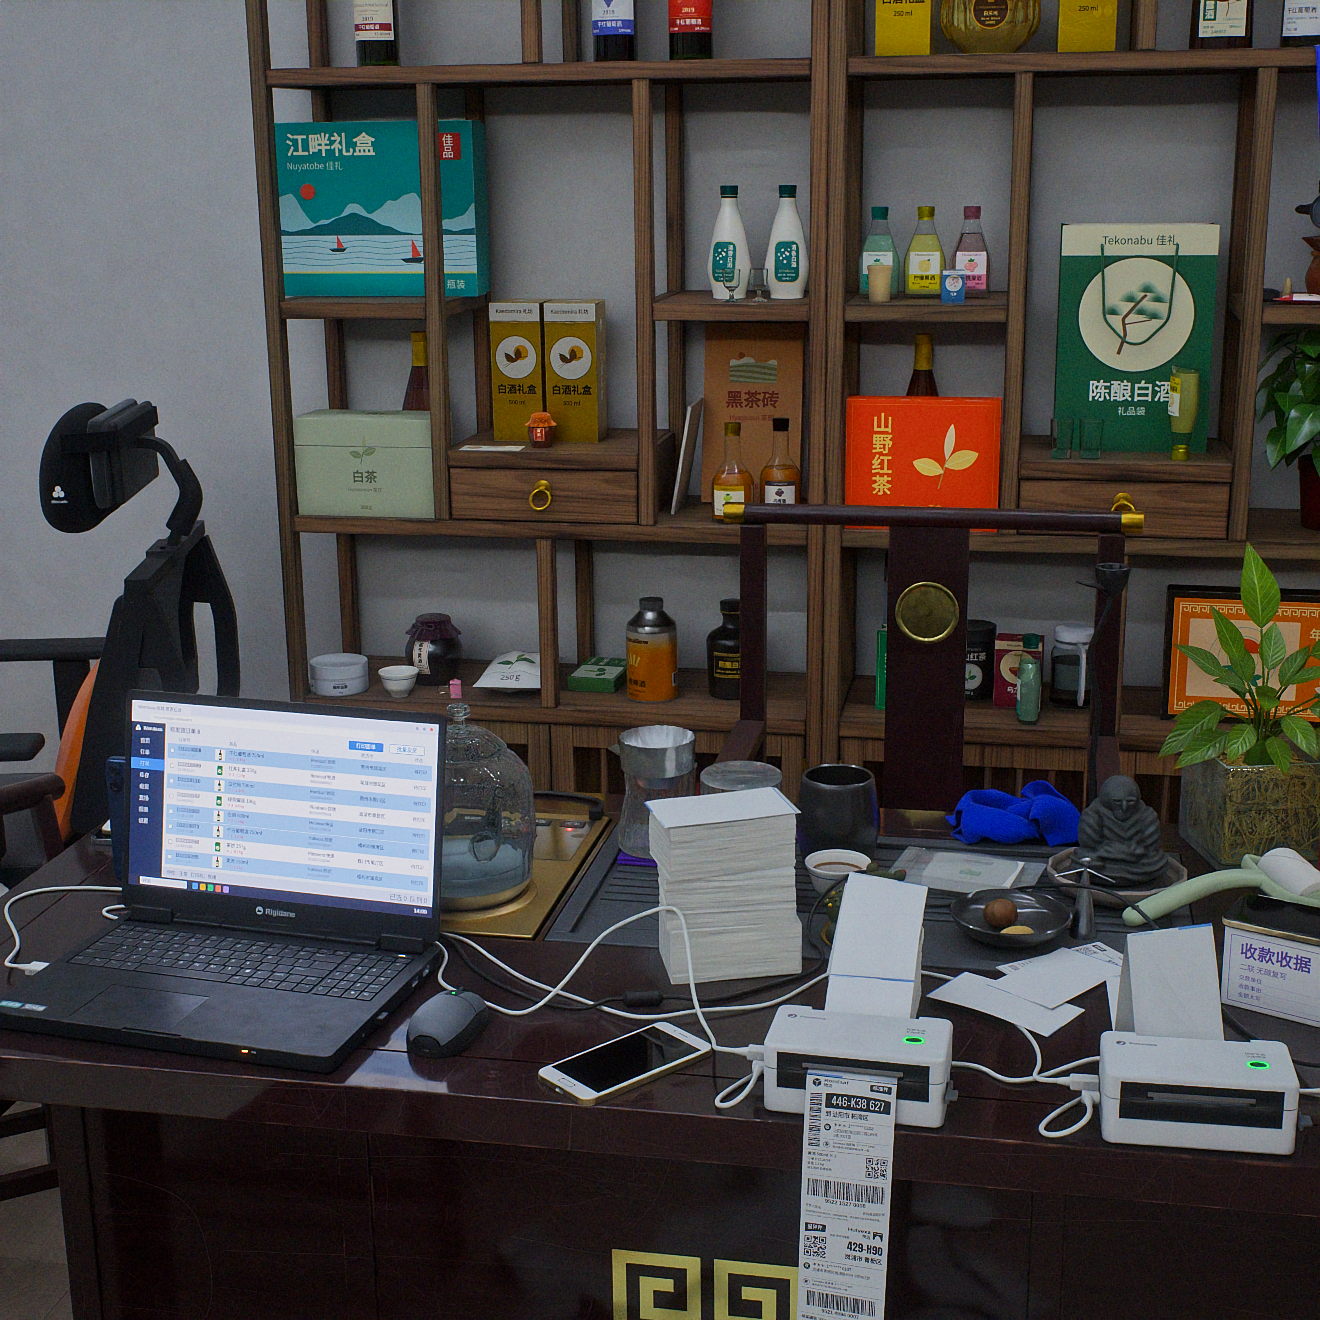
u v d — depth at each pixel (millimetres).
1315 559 3016
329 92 3422
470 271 3298
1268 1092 1524
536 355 3295
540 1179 1944
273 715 1940
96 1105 1730
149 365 3640
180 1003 1795
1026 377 3333
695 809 1864
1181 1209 1818
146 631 2905
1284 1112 1525
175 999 1804
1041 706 3305
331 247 3330
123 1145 2031
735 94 3305
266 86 3146
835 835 2126
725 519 2777
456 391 3537
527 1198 1952
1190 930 1650
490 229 3447
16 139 3575
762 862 1856
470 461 3242
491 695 3412
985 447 3093
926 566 2743
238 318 3582
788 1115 1613
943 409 3091
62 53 3516
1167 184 3208
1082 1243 1846
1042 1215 1841
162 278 3590
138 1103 1721
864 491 3148
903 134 3268
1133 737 3145
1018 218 2970
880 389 3386
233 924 1964
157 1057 1730
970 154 3256
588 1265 1959
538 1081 1677
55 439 2944
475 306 3383
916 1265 1887
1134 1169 1552
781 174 3324
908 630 2770
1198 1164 1540
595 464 3201
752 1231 1912
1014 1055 1714
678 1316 1952
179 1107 1713
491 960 1926
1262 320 2940
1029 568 3417
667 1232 1931
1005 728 3183
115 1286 2080
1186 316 3083
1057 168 3235
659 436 3378
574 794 2402
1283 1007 1776
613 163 3375
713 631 3370
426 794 1896
